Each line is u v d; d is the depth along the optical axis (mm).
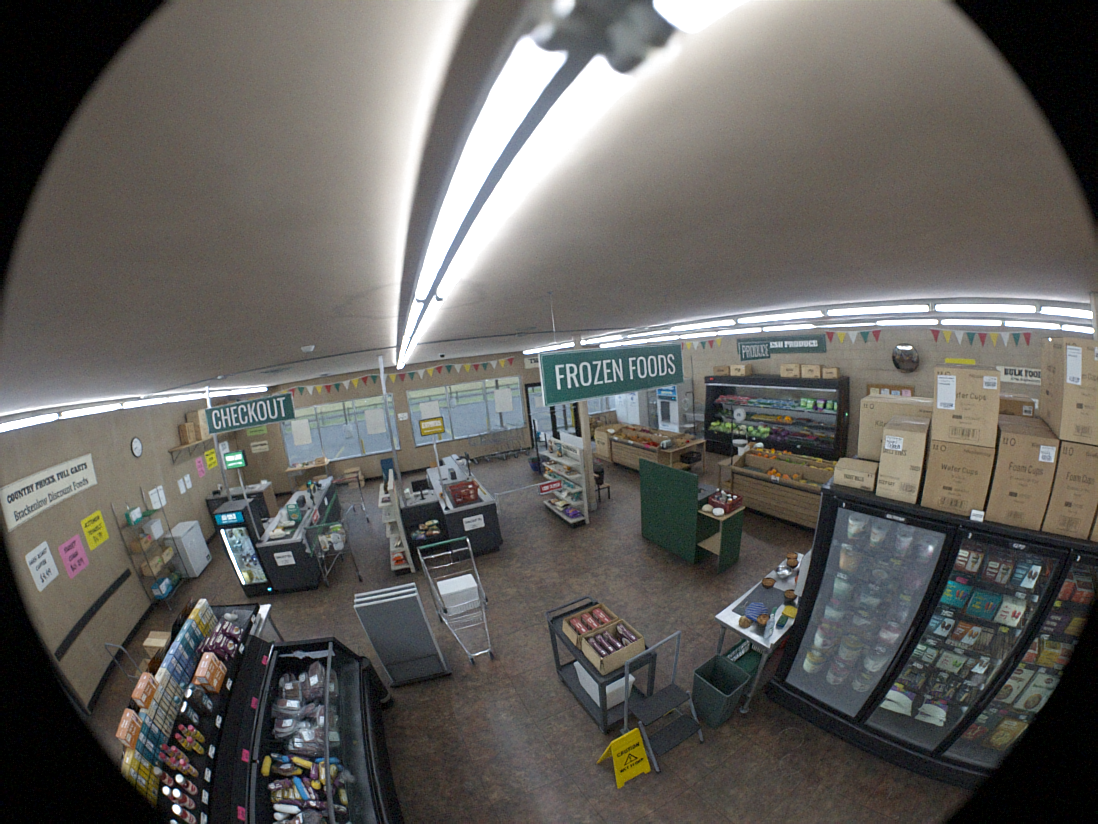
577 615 2306
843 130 326
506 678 2598
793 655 1611
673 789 1263
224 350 1565
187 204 288
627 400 11966
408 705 2167
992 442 650
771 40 190
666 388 10326
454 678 2575
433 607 3719
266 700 1184
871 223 690
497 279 1462
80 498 1180
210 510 5024
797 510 4319
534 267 1337
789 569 2322
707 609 3221
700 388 9973
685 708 2008
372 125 341
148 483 2995
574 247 1121
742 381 7658
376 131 359
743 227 915
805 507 4189
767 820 741
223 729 686
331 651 1859
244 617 1500
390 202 600
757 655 2160
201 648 981
